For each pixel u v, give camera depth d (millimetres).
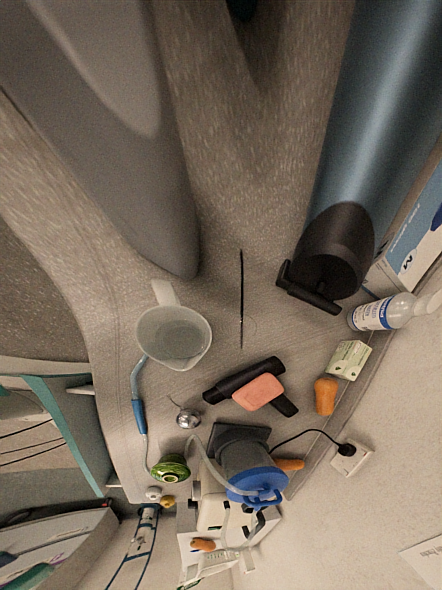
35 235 160
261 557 805
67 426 282
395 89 132
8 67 110
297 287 193
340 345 352
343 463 410
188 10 156
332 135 148
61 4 86
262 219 193
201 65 160
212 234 185
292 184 192
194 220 160
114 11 89
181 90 160
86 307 184
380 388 369
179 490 472
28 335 661
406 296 235
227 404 360
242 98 169
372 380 390
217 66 163
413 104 134
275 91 174
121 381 254
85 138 112
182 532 479
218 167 172
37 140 151
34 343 676
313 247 157
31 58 101
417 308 209
